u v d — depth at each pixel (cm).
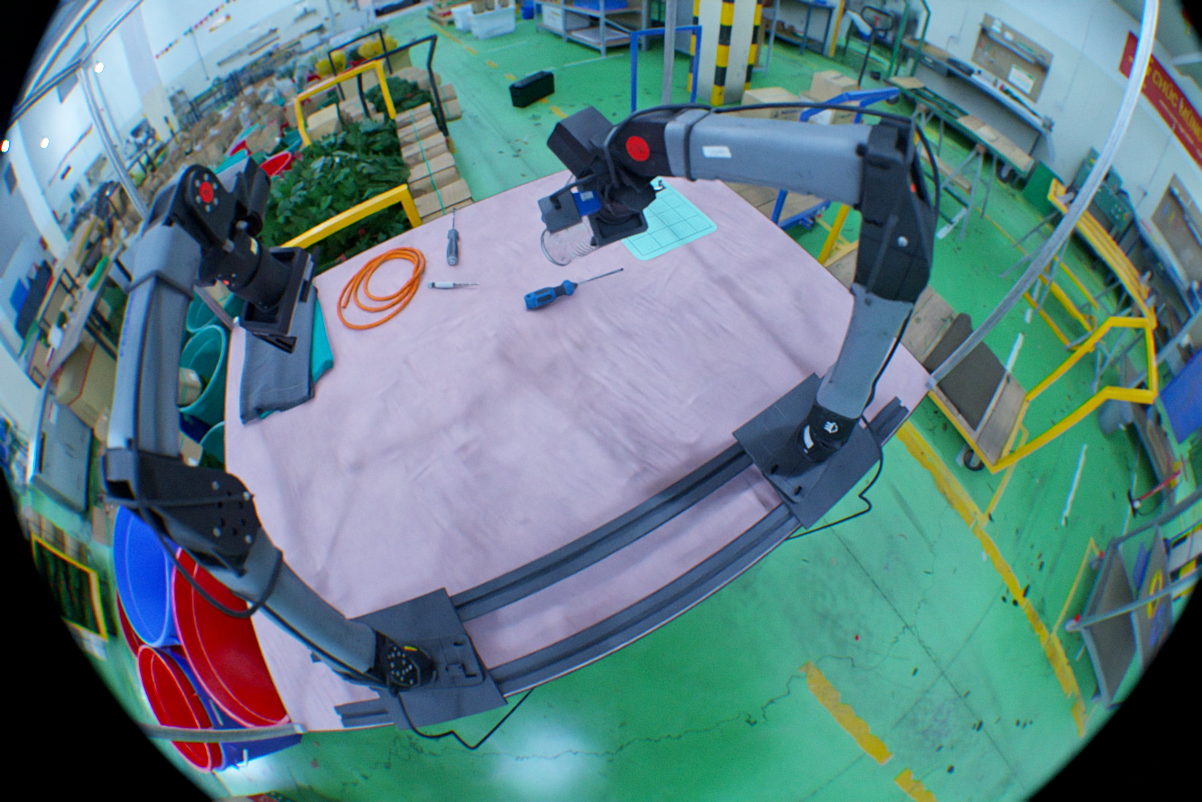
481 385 66.1
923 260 23.0
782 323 73.6
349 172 104.7
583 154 41.0
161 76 468.3
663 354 69.8
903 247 23.6
